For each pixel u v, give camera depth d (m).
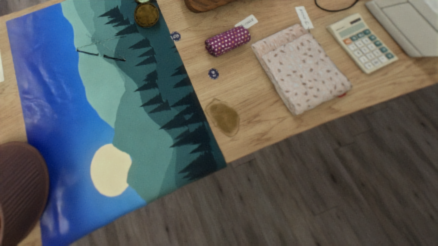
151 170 0.567
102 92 0.627
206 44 0.656
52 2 0.713
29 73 0.643
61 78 0.639
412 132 1.405
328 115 0.613
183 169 0.565
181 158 0.575
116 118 0.605
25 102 0.618
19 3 1.653
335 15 0.700
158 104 0.617
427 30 0.606
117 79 0.638
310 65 0.627
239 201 1.284
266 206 1.280
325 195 1.301
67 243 0.528
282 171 1.329
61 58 0.656
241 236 1.240
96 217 0.536
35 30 0.683
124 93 0.626
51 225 0.534
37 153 0.553
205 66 0.651
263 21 0.694
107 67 0.649
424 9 0.596
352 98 0.627
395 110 1.440
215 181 1.310
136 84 0.634
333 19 0.696
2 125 0.601
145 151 0.582
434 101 1.460
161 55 0.660
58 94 0.625
